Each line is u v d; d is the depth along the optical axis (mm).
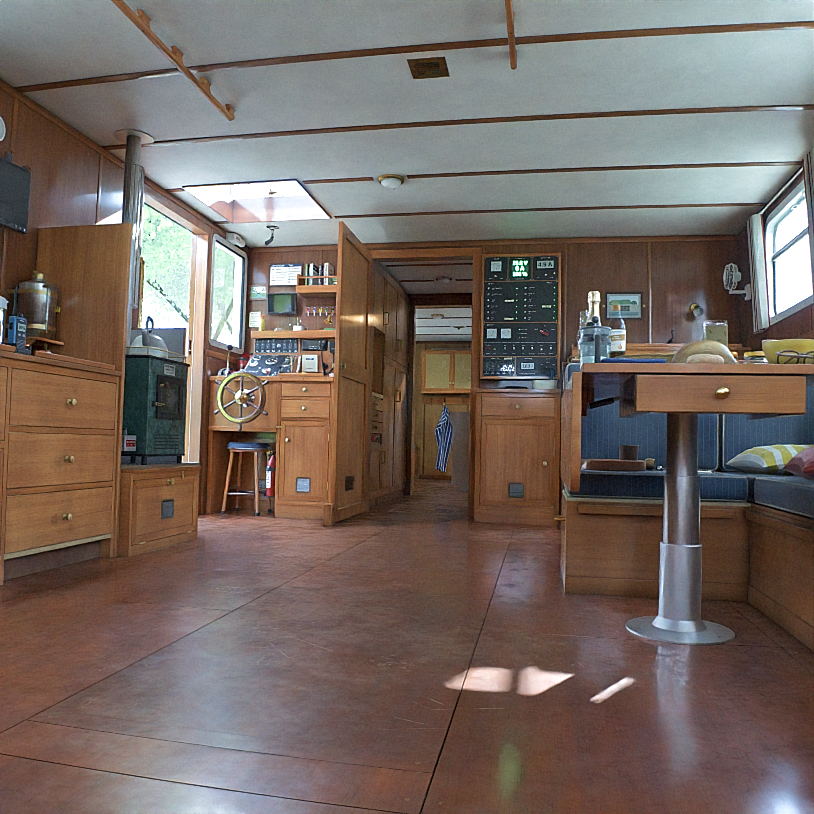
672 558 1948
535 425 4644
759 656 1727
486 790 1033
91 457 2814
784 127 3133
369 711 1338
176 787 1012
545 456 4624
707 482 2409
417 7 2352
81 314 3048
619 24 2409
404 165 3751
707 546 2396
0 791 969
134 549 3023
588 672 1597
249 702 1364
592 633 1938
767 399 1558
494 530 4262
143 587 2382
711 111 3007
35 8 2359
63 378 2636
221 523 4265
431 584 2581
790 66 2618
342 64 2735
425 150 3549
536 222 4661
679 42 2501
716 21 2360
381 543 3604
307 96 3003
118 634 1802
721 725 1287
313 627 1940
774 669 1622
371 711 1338
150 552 3112
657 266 4857
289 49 2631
